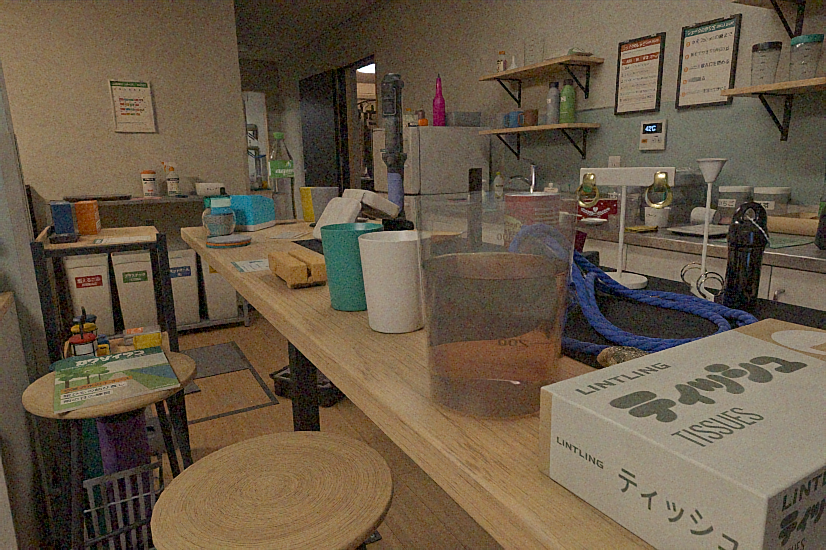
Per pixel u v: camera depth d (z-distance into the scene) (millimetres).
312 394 1496
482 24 3401
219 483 769
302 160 6815
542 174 3091
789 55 1941
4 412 1172
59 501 1447
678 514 231
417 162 3151
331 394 2518
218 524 683
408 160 3151
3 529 1136
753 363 322
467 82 3608
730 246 575
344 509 706
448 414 373
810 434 241
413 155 3129
